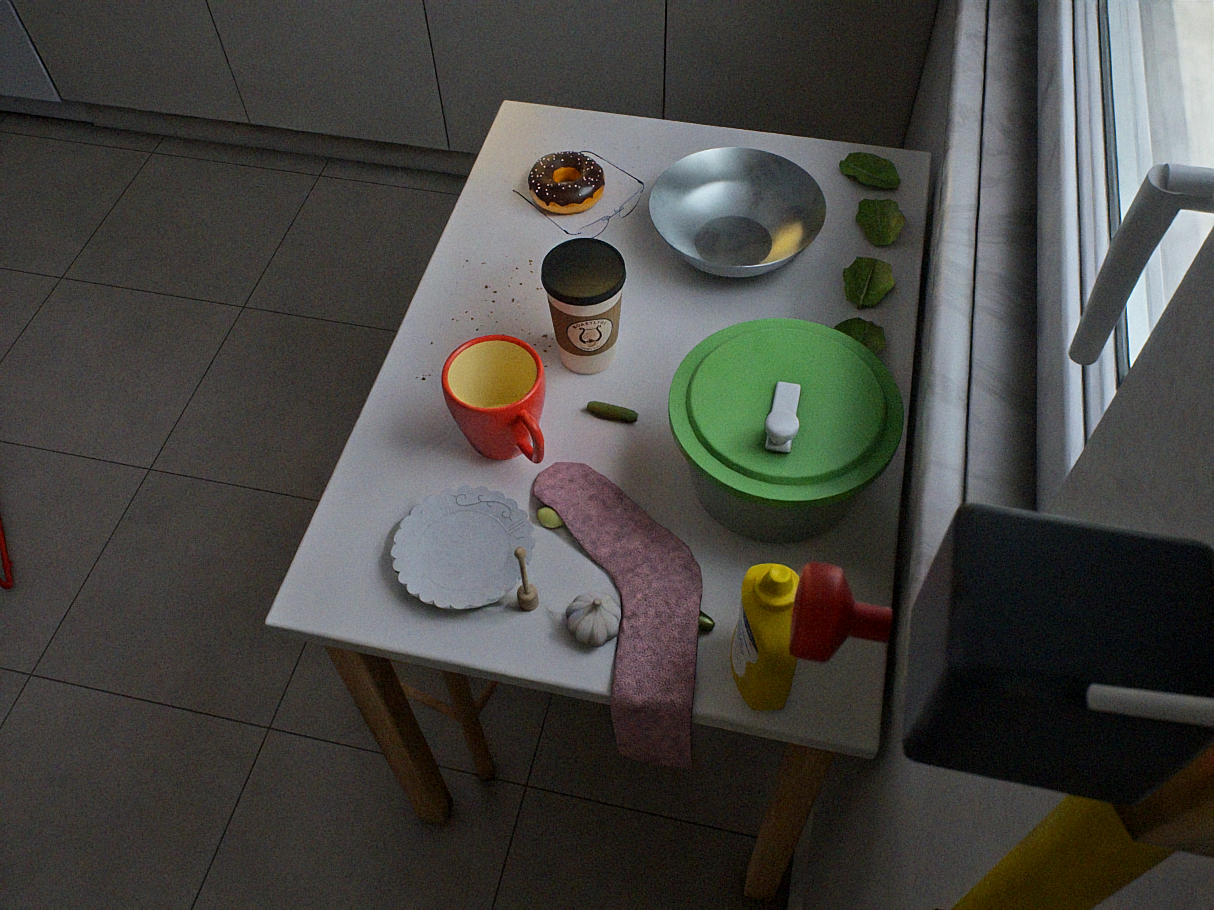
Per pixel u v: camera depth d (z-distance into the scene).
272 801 1.744
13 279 2.459
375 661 1.241
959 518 0.223
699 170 1.407
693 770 1.754
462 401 1.119
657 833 1.697
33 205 2.606
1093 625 0.206
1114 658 0.202
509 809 1.725
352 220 2.543
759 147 1.508
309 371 2.274
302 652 1.896
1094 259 0.865
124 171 2.670
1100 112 0.969
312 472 2.122
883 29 2.007
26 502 2.099
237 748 1.797
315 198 2.592
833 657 1.057
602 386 1.265
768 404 1.067
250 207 2.580
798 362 1.098
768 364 1.098
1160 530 0.425
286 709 1.835
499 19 2.178
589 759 1.769
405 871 1.674
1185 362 0.430
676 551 1.120
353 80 2.390
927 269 1.392
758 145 1.511
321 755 1.786
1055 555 0.215
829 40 2.050
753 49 2.102
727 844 1.684
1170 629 0.205
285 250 2.490
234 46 2.389
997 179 1.057
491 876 1.666
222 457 2.149
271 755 1.788
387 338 2.322
